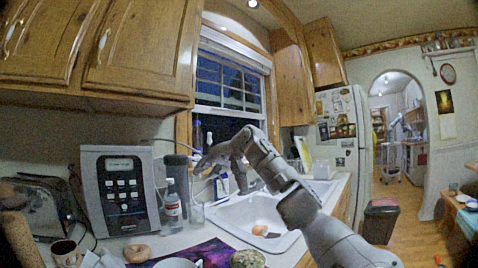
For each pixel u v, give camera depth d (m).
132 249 0.270
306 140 1.453
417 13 0.664
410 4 0.623
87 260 0.133
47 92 0.165
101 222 0.289
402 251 0.570
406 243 0.626
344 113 1.188
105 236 0.281
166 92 0.401
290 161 1.239
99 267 0.142
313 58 1.392
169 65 0.419
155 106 0.479
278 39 1.438
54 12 0.133
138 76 0.342
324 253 0.120
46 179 0.198
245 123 1.290
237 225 0.741
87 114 0.426
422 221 0.735
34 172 0.196
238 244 0.402
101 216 0.296
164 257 0.296
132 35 0.332
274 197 0.807
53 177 0.237
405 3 0.651
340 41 1.605
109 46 0.279
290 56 1.335
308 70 1.343
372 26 1.170
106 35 0.250
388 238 0.788
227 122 1.151
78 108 0.386
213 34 0.920
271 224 0.768
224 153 0.360
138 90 0.346
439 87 0.797
